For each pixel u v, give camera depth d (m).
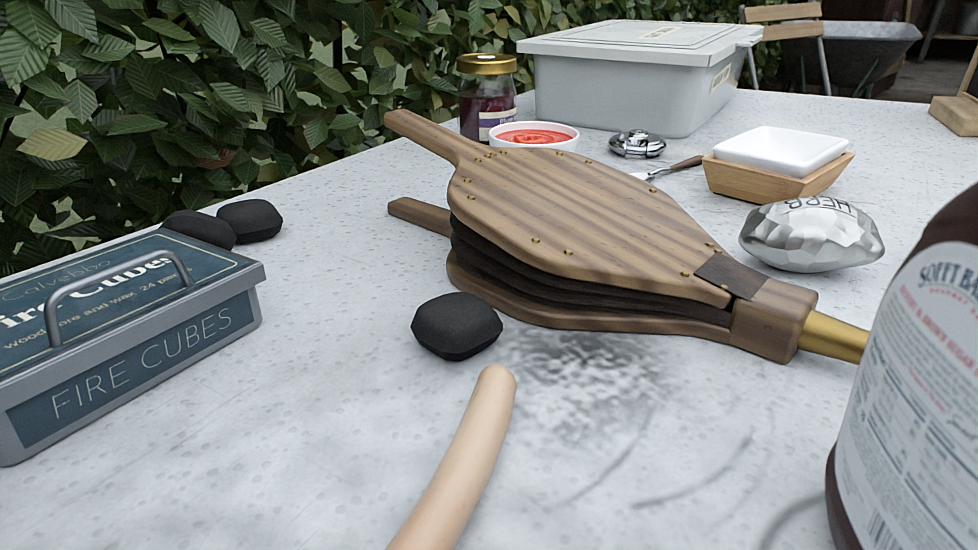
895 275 0.203
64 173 0.638
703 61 0.683
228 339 0.353
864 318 0.383
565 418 0.299
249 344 0.358
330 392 0.318
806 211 0.414
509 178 0.424
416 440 0.286
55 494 0.260
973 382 0.157
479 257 0.400
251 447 0.283
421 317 0.339
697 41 0.744
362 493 0.258
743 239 0.435
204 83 1.005
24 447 0.272
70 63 0.570
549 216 0.387
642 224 0.397
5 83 0.629
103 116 0.647
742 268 0.366
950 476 0.164
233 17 0.680
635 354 0.348
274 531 0.242
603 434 0.289
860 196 0.576
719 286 0.345
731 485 0.262
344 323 0.378
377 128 1.027
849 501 0.216
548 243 0.358
